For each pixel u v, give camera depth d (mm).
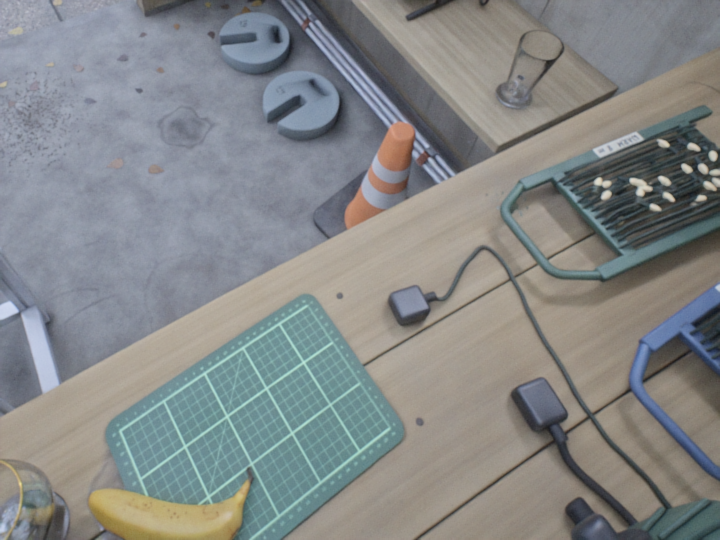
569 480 650
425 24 1370
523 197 838
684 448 641
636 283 771
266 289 759
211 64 2148
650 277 776
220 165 1901
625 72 1242
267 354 711
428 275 771
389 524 625
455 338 728
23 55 2164
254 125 1993
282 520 623
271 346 716
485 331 733
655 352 725
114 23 2262
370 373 704
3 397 1519
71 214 1801
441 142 1930
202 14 2295
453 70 1291
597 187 783
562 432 656
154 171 1885
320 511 630
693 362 720
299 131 1918
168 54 2175
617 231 762
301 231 1770
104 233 1765
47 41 2205
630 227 815
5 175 1878
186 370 701
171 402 682
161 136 1965
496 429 674
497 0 1414
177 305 1643
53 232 1767
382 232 805
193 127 1986
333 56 2110
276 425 669
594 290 765
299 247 1741
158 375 701
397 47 1354
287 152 1931
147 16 2284
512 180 853
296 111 1955
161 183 1862
